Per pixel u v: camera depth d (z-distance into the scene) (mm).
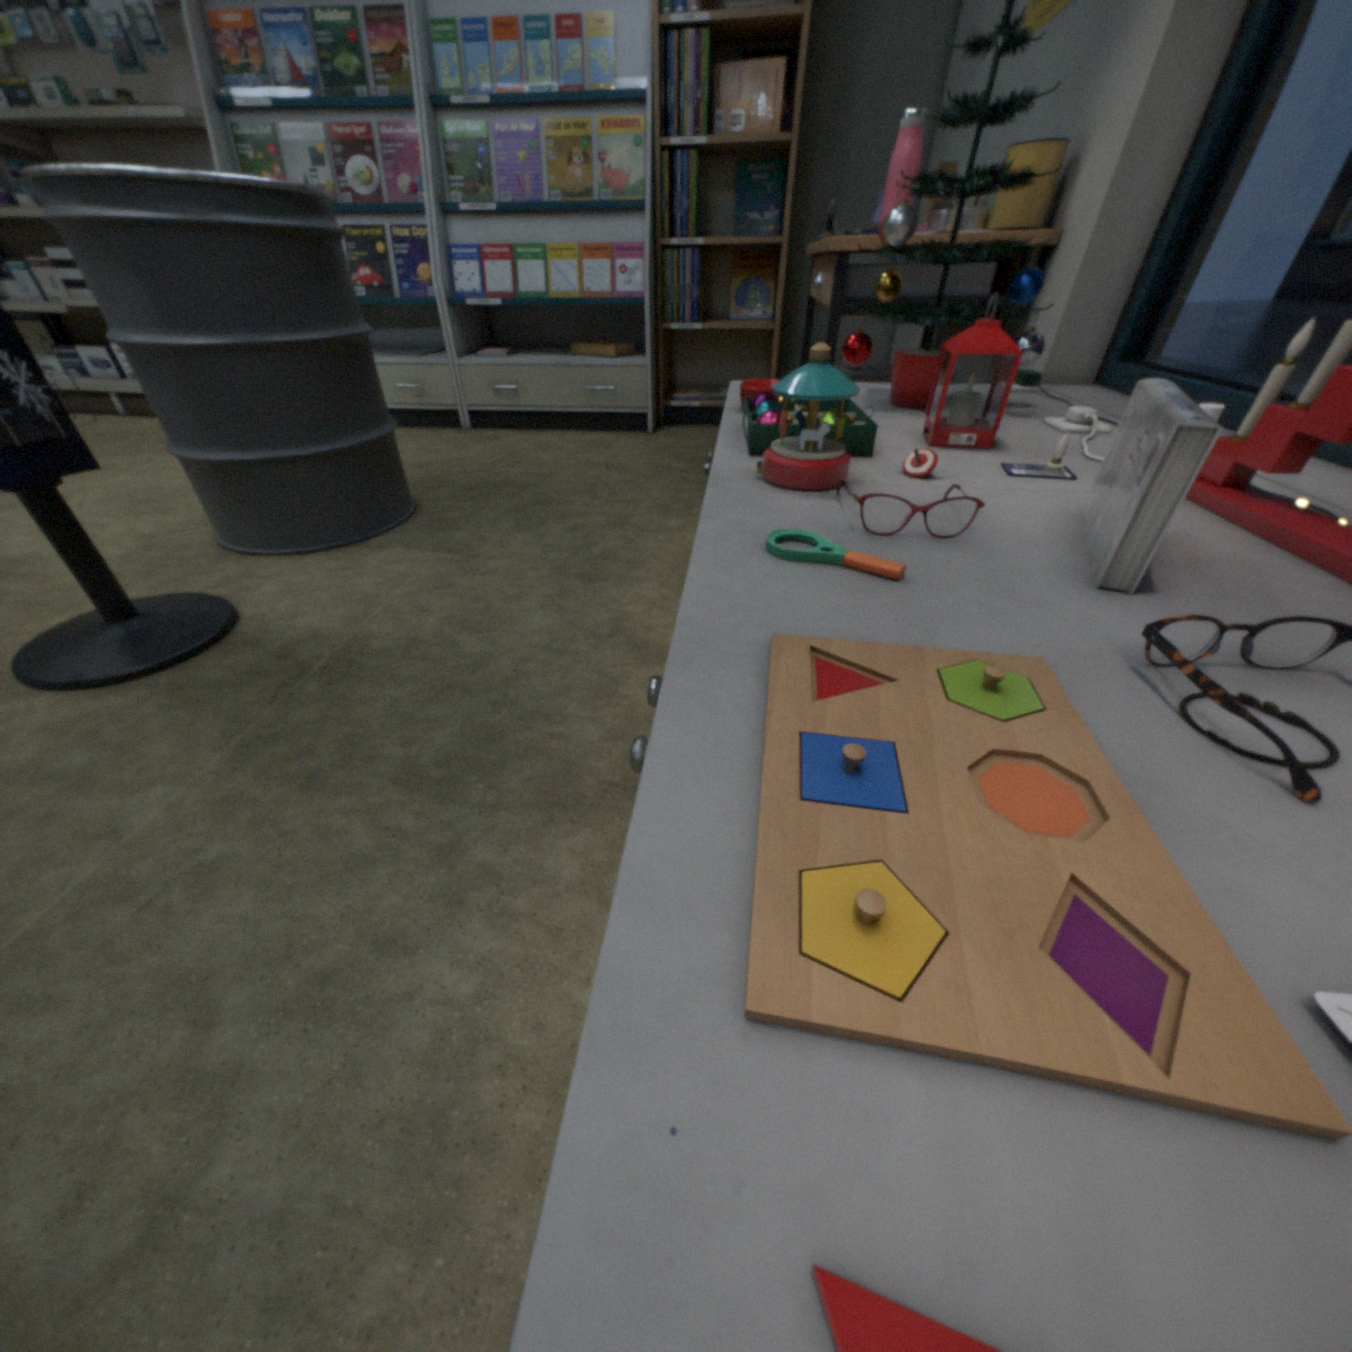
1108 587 548
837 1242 187
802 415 823
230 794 950
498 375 2866
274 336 1471
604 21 2377
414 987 693
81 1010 679
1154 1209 194
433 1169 554
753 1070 226
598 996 249
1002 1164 203
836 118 2546
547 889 801
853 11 2372
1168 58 1132
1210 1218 193
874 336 2983
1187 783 347
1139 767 359
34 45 2737
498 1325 475
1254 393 1019
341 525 1767
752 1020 241
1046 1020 232
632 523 1919
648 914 281
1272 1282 181
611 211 2565
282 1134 579
